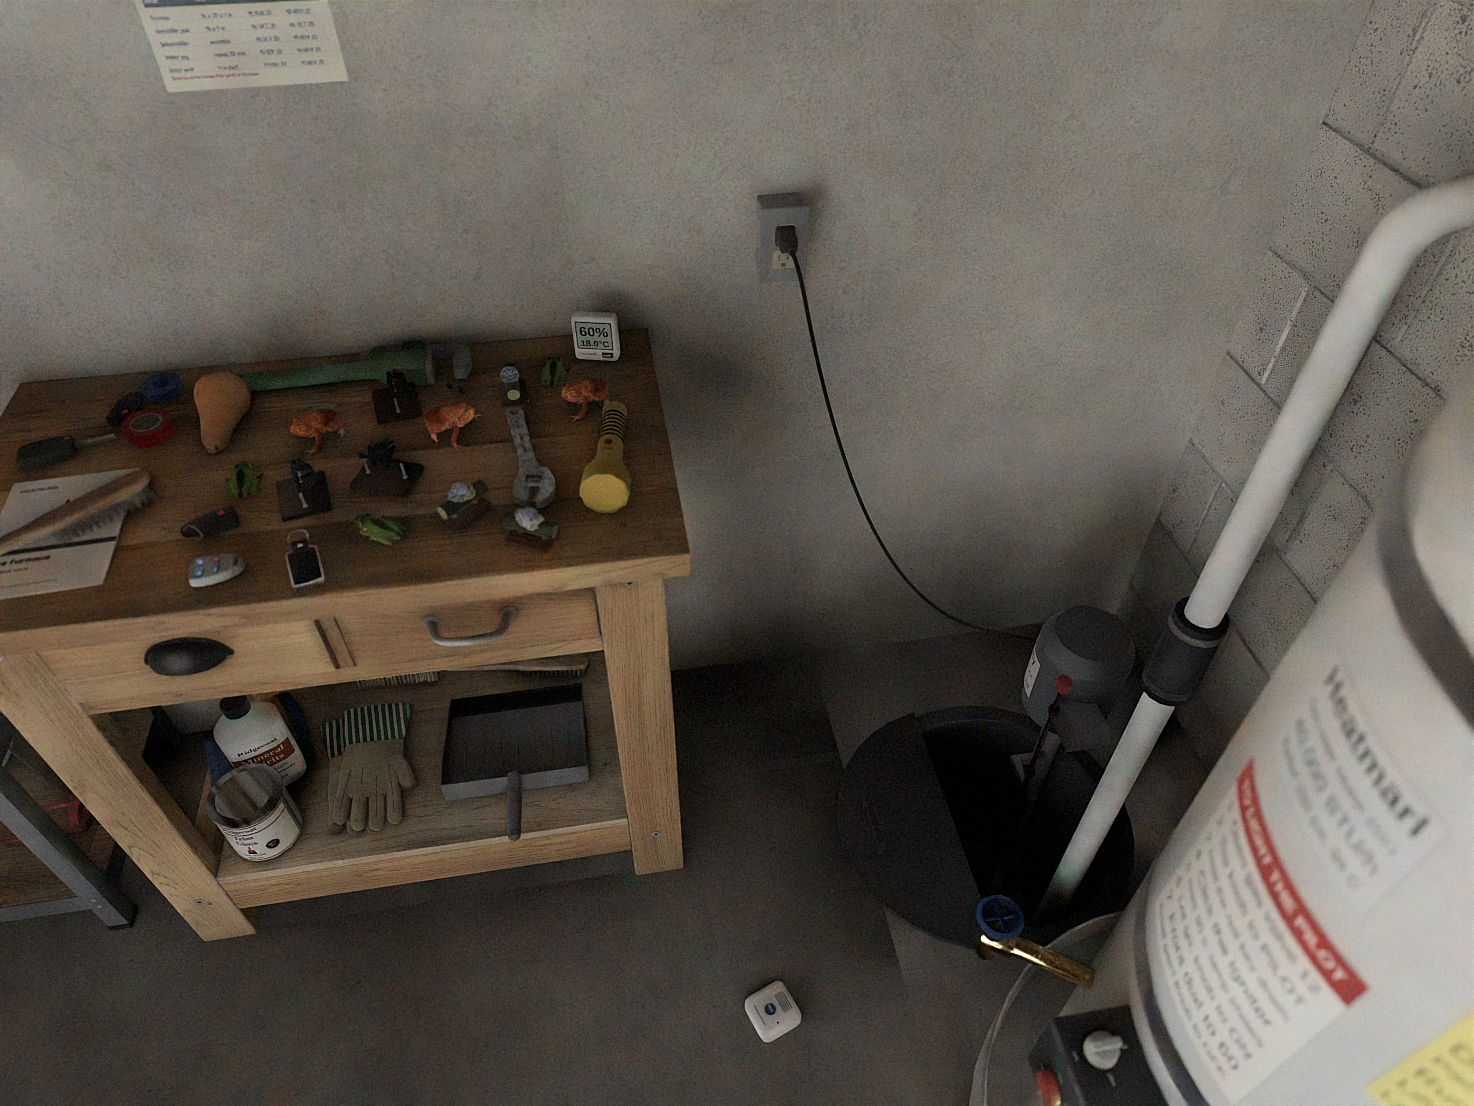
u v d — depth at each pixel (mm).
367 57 1196
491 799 1677
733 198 1399
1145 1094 1007
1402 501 672
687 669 2133
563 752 1740
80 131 1200
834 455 1771
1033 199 1478
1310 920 745
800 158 1374
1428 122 1281
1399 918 664
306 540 1164
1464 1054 656
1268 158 1495
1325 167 1463
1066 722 1613
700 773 1948
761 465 1759
